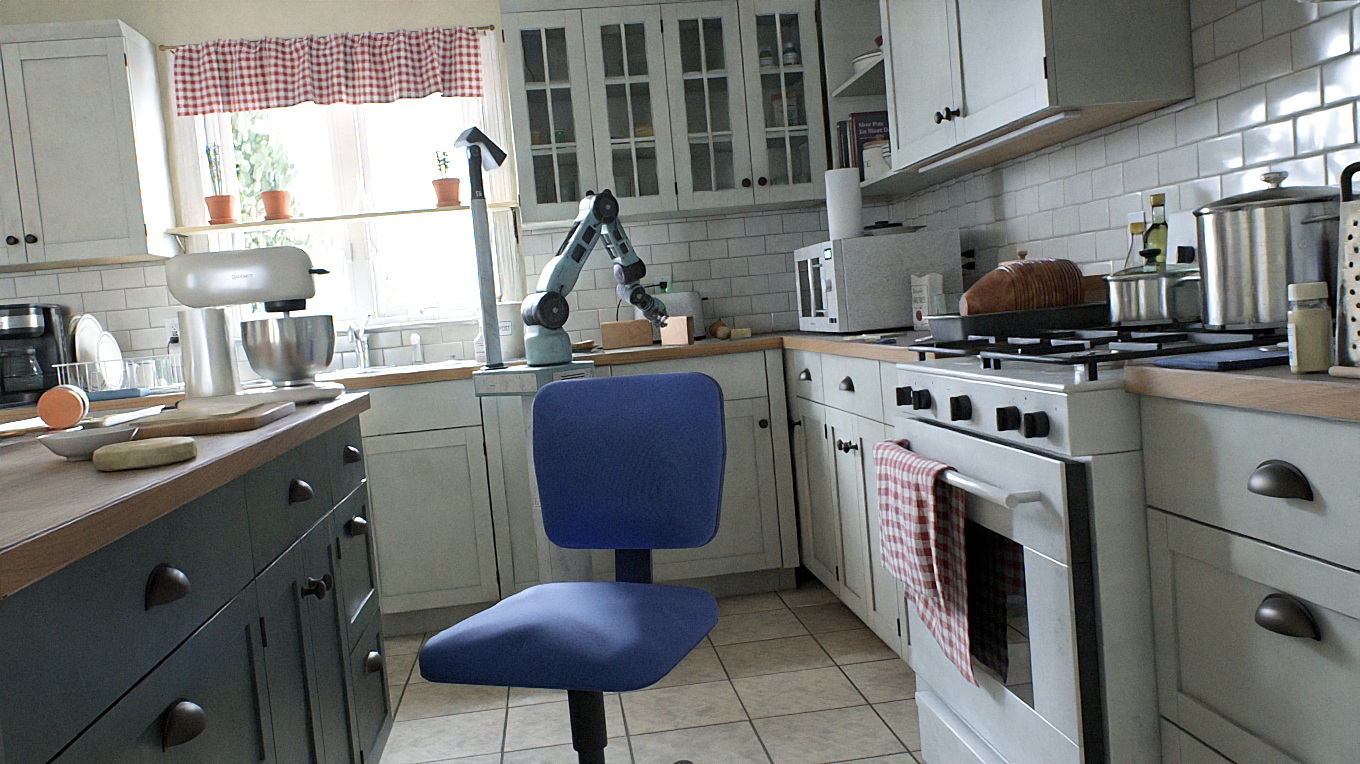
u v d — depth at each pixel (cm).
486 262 344.6
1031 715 174.1
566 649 182.0
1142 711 158.9
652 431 218.7
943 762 220.9
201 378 238.4
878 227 396.0
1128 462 156.5
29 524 97.0
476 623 195.0
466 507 374.1
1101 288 268.0
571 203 398.4
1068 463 157.8
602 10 395.9
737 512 384.8
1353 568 116.3
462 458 373.1
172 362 417.2
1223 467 137.4
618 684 176.3
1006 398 175.8
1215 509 139.9
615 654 177.7
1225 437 136.3
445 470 372.6
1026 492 163.0
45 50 375.6
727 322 440.3
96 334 389.9
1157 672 157.8
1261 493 126.0
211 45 403.8
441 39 415.8
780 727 270.4
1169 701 155.3
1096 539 156.8
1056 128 266.5
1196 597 147.5
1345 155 192.7
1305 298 123.2
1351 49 189.2
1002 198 335.6
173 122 411.2
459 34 413.3
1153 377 147.8
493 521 376.7
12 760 88.8
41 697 94.5
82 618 103.9
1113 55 232.1
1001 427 172.4
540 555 341.0
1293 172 206.3
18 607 92.1
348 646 223.7
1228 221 171.9
